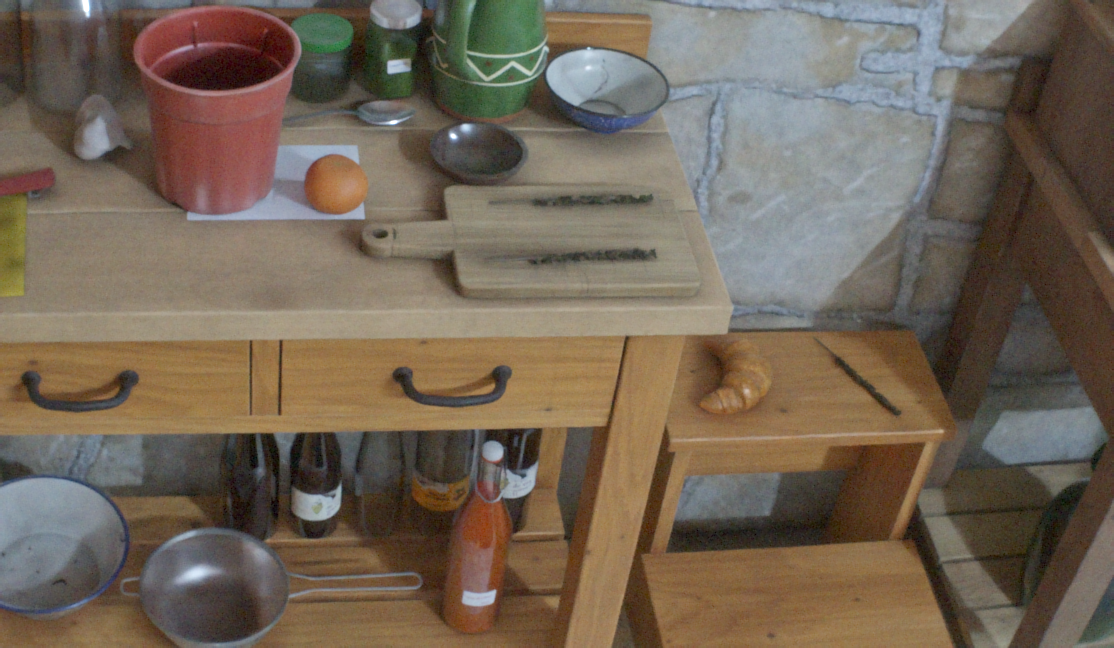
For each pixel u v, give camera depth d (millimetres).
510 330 1597
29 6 1784
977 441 2527
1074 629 2037
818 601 2183
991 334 2271
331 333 1565
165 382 1618
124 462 2273
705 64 1988
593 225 1668
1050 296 2054
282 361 1624
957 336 2308
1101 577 1970
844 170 2129
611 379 1709
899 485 2252
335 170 1626
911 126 2099
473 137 1765
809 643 2126
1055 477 2521
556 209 1680
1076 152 1953
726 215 2149
